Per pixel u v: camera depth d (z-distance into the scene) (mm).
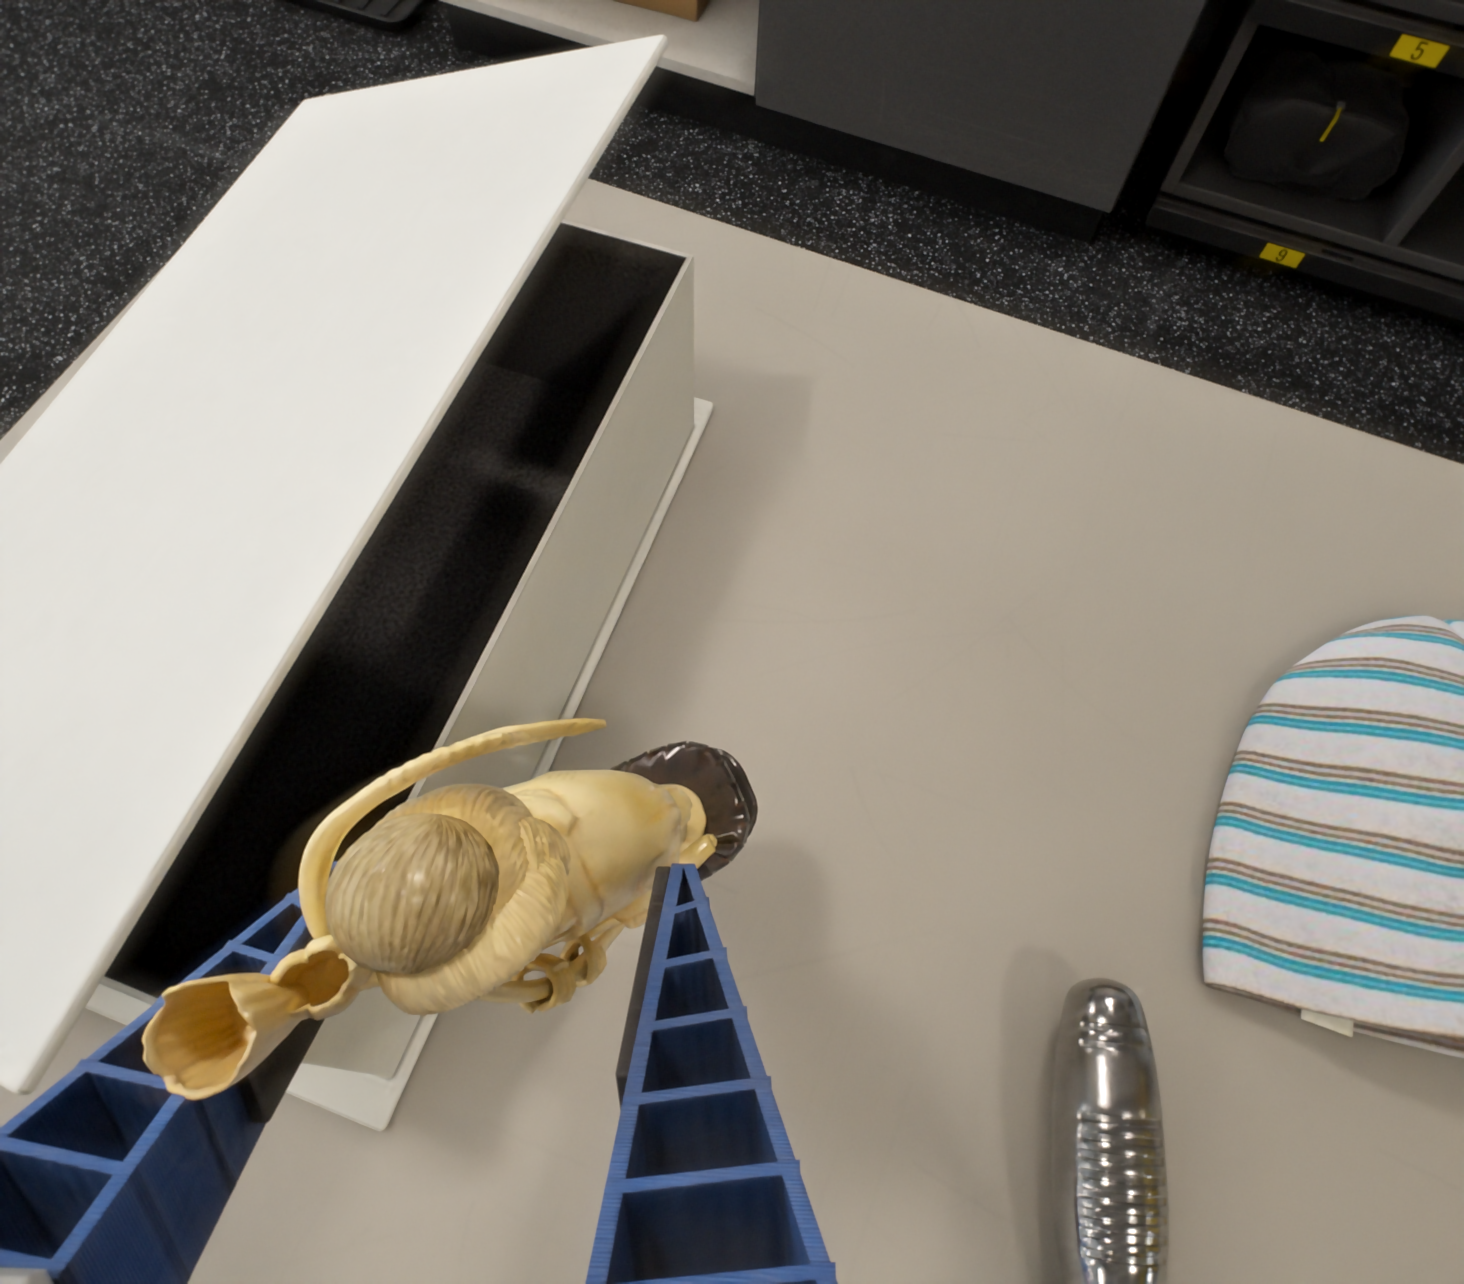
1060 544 371
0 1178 92
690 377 357
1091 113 1253
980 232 1481
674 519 372
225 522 213
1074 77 1225
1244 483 384
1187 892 315
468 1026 293
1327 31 1125
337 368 231
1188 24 1126
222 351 255
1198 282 1445
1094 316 1412
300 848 310
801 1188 83
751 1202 86
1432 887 291
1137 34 1156
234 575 202
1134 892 314
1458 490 385
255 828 312
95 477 243
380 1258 267
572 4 1511
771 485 380
